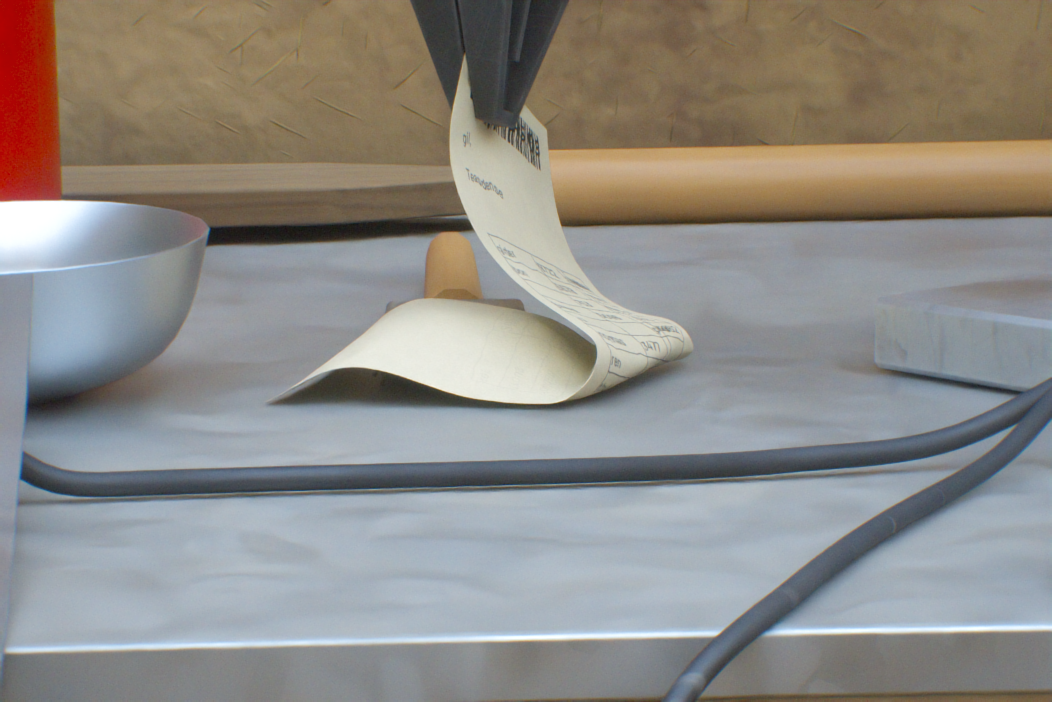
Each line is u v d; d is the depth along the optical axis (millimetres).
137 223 703
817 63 1062
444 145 1062
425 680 463
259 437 625
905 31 1062
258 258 913
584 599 483
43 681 461
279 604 483
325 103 1057
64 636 465
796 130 1066
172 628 469
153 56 1052
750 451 574
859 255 901
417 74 1057
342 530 536
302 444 617
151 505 559
